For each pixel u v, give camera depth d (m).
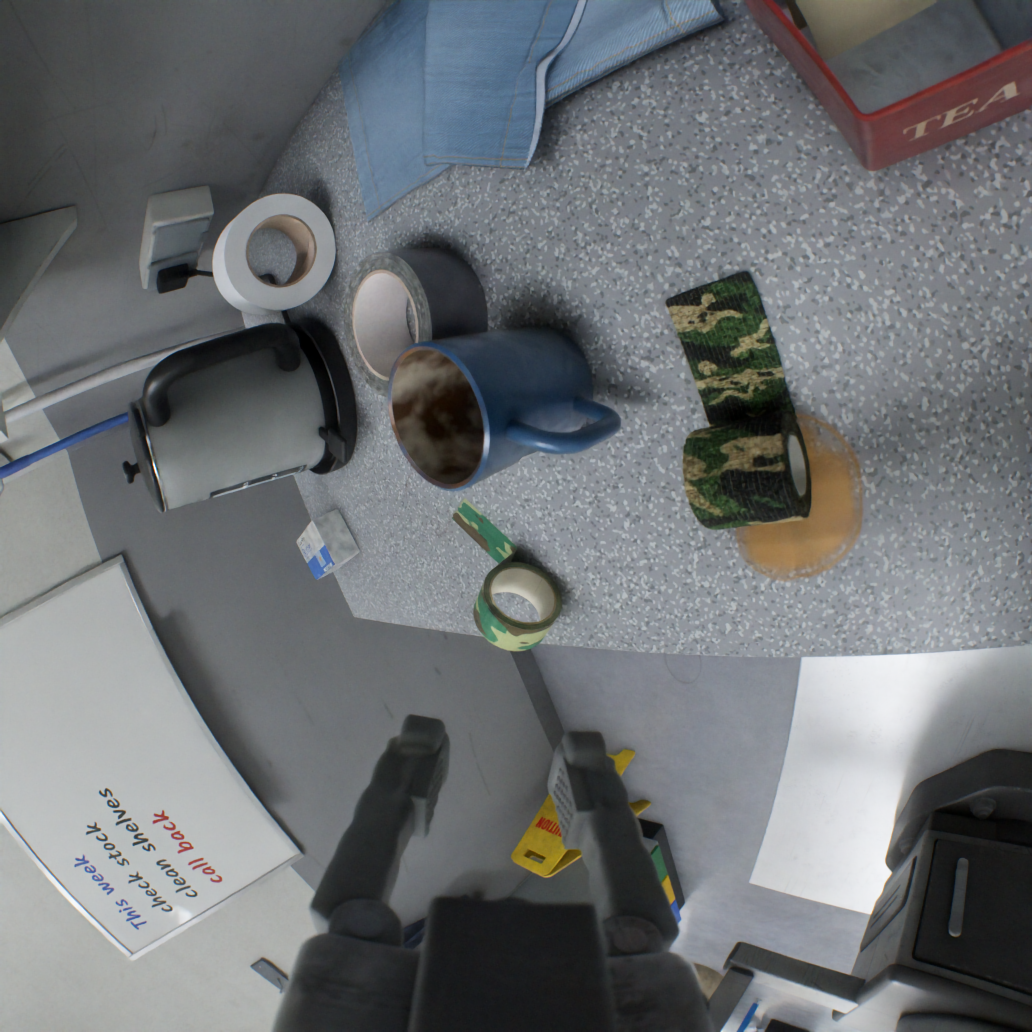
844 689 0.345
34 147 0.185
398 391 0.270
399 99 0.278
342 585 0.688
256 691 1.261
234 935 0.974
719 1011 0.218
